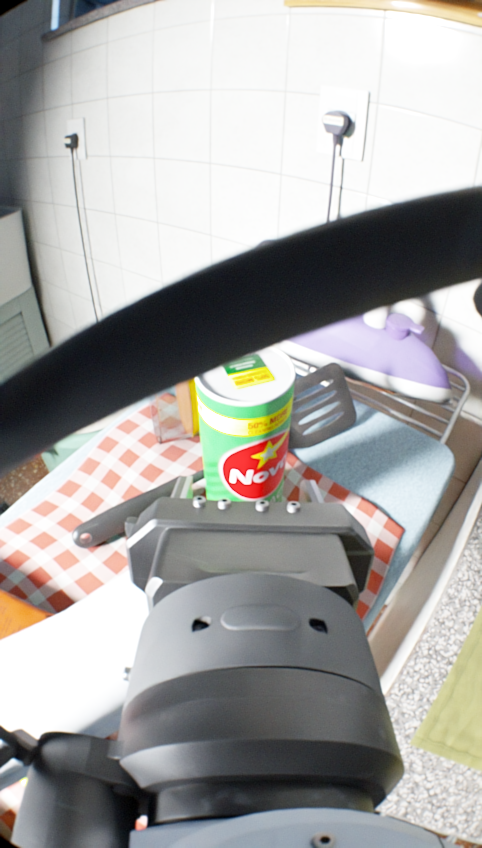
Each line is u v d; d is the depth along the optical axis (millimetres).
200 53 537
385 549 403
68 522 409
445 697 263
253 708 90
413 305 648
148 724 91
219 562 176
